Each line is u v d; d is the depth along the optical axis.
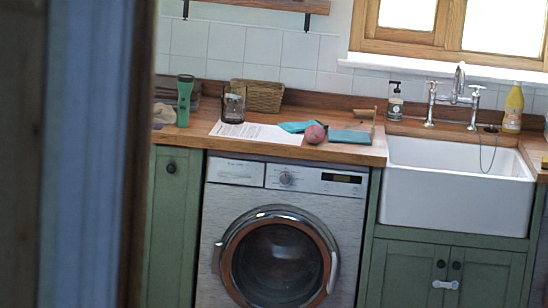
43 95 1.269
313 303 3.889
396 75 4.343
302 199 3.851
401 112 4.274
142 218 1.375
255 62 4.322
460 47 4.516
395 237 3.854
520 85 4.273
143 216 1.381
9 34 1.249
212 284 3.918
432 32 4.506
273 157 3.814
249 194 3.844
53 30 1.265
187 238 3.842
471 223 3.850
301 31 4.295
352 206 3.860
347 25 4.301
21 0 1.235
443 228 3.852
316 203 3.855
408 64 4.373
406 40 4.506
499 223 3.851
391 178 3.805
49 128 1.291
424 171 3.802
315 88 4.349
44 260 1.328
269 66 4.326
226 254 3.842
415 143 4.218
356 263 3.908
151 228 3.836
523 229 3.859
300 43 4.307
